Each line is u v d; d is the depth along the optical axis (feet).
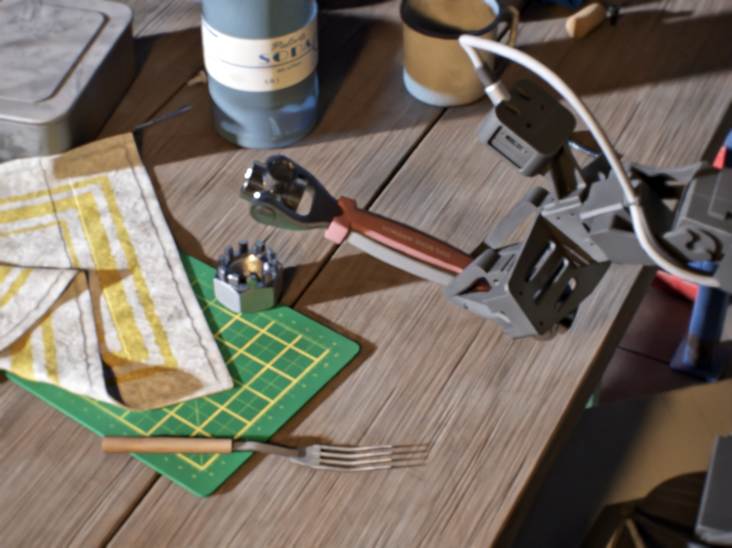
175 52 4.571
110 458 3.375
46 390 3.516
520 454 3.374
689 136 4.239
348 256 3.873
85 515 3.255
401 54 4.550
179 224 3.973
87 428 3.443
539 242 3.129
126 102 4.382
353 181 4.099
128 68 4.384
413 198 4.043
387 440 3.409
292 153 4.193
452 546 3.186
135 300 3.732
